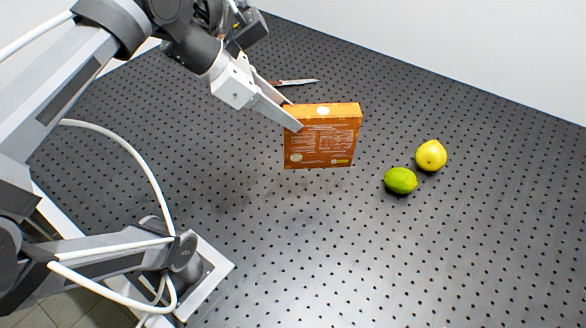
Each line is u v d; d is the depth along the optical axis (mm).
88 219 687
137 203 719
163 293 528
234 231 662
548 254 616
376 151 791
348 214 682
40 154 809
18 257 264
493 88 910
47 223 1625
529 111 870
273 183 737
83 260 338
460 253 622
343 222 670
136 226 476
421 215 676
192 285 582
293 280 608
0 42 779
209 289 581
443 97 913
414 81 962
